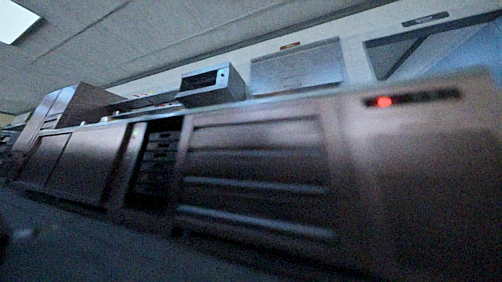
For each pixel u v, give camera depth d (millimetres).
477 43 1256
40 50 2229
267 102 656
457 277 320
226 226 552
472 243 328
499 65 1132
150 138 975
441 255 361
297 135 564
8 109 4987
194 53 2210
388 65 2364
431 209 393
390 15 1357
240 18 1655
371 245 386
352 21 1486
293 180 539
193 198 638
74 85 2072
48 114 2059
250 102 692
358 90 530
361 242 395
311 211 464
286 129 592
